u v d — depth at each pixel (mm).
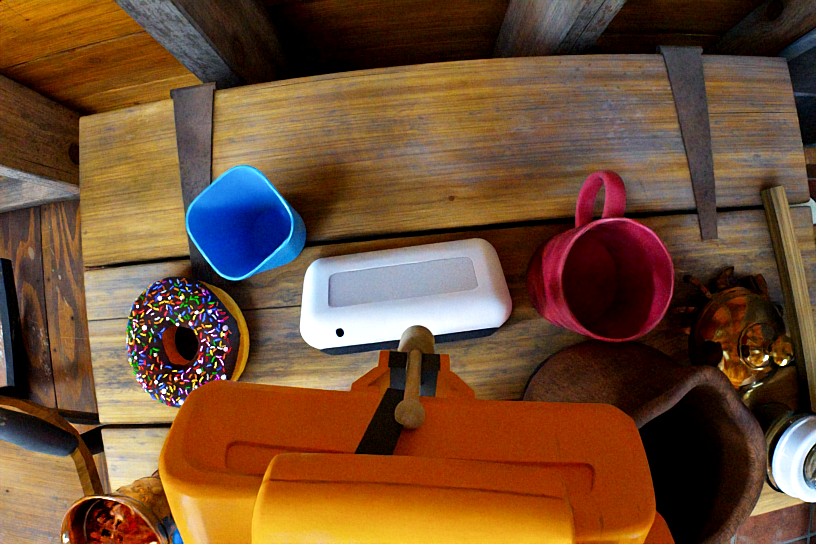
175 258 446
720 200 407
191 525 171
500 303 341
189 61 455
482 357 415
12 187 926
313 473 97
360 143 420
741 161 406
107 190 429
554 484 97
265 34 621
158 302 382
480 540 88
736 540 904
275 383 422
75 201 966
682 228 408
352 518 89
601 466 187
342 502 91
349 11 668
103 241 429
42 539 535
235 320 390
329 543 89
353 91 420
